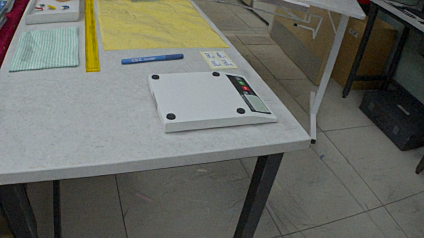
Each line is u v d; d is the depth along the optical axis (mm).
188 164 545
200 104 604
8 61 687
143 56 775
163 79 656
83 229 1239
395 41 2362
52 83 637
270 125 623
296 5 1592
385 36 2281
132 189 1446
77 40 797
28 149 484
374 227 1435
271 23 3121
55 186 1165
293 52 2717
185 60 785
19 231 554
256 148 574
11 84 616
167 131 559
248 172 1633
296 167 1707
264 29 3267
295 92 2331
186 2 1147
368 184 1669
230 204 1457
